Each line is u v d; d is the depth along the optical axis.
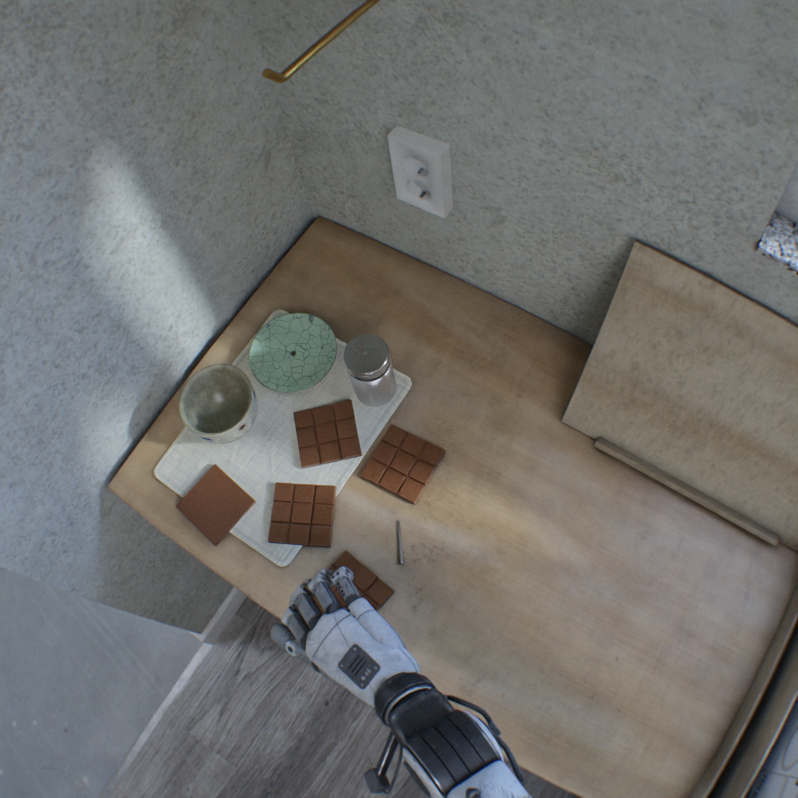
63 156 0.680
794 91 0.481
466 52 0.688
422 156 0.860
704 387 0.829
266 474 1.007
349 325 1.102
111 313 0.889
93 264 0.813
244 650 1.746
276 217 1.129
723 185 0.632
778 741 0.684
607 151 0.698
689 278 0.763
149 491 1.016
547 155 0.761
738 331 0.760
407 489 0.972
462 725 0.572
